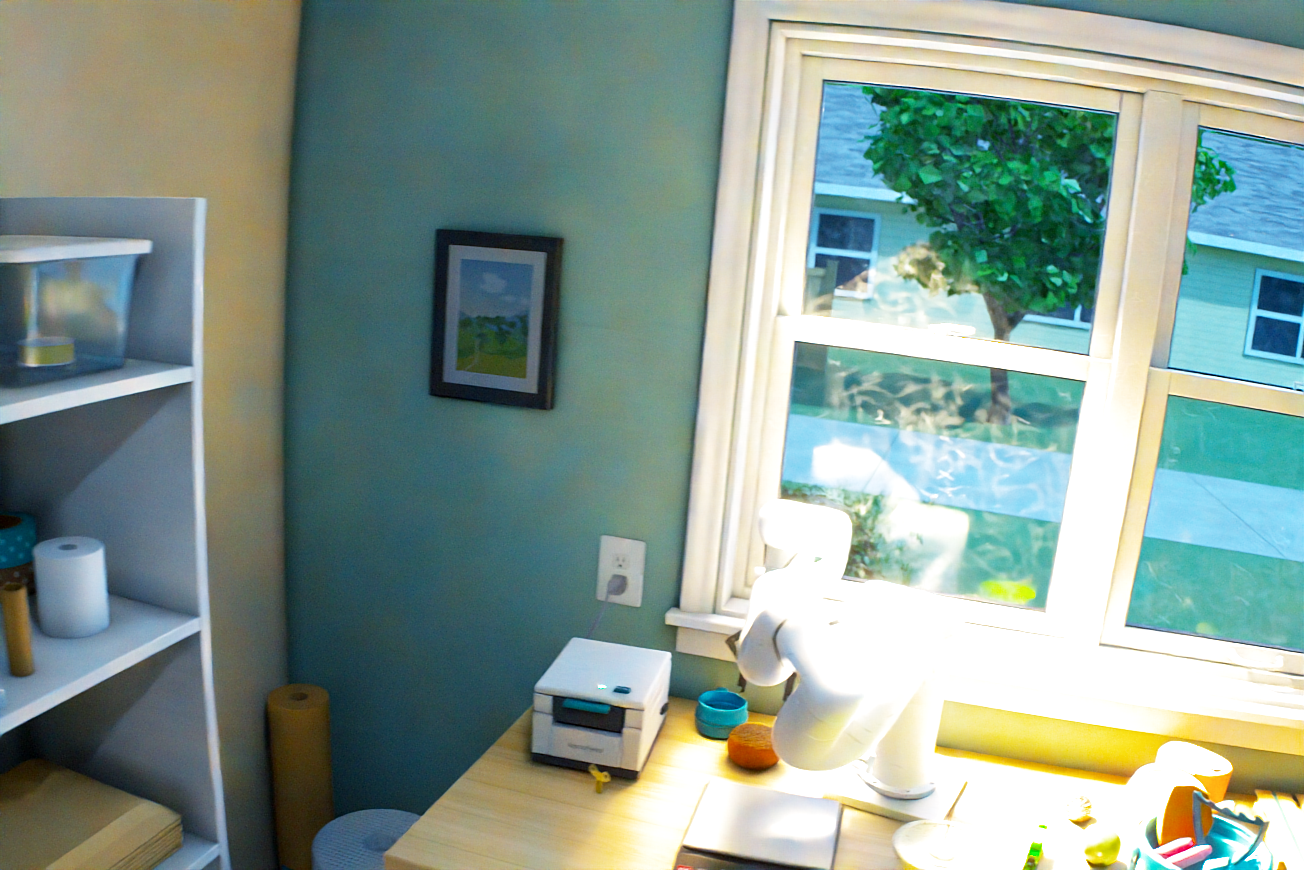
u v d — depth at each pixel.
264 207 1.910
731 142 1.725
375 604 2.129
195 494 1.278
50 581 1.180
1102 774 1.803
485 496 2.007
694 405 1.861
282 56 1.862
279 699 2.066
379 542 2.093
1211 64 1.498
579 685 1.680
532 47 1.789
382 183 1.921
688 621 1.911
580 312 1.877
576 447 1.936
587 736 1.668
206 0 1.623
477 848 1.452
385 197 1.925
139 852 1.292
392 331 1.982
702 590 1.924
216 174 1.758
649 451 1.901
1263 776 1.733
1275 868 1.498
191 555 1.300
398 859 1.407
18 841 1.172
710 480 1.873
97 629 1.228
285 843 2.118
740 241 1.765
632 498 1.930
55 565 1.175
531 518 1.992
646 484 1.917
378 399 2.022
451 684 2.123
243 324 1.915
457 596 2.073
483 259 1.887
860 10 1.626
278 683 2.202
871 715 1.459
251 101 1.806
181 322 1.227
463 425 1.986
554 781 1.653
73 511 1.345
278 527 2.130
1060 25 1.546
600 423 1.914
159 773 1.409
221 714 2.014
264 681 2.150
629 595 1.969
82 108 1.417
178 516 1.292
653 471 1.908
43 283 1.277
